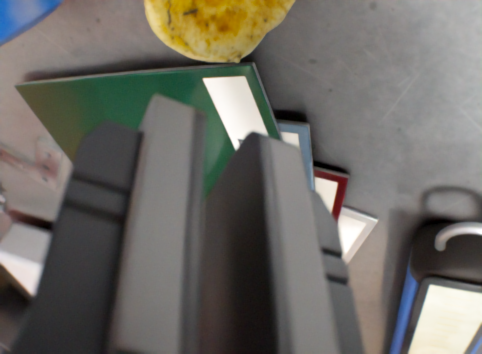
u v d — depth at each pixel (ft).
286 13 0.546
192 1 0.478
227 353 0.166
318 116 0.716
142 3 0.660
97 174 0.169
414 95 0.626
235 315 0.171
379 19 0.559
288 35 0.623
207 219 0.240
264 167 0.195
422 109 0.639
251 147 0.213
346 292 0.185
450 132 0.651
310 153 0.742
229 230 0.205
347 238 0.916
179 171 0.170
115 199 0.165
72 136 0.914
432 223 0.815
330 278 0.188
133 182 0.175
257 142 0.208
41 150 1.054
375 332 1.234
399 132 0.685
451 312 0.776
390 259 0.944
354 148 0.742
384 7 0.545
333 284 0.184
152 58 0.738
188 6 0.477
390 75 0.616
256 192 0.190
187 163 0.175
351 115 0.692
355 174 0.787
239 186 0.211
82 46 0.768
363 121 0.693
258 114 0.697
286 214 0.180
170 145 0.178
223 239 0.208
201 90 0.700
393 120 0.672
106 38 0.736
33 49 0.815
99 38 0.741
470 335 0.819
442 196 0.755
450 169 0.704
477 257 0.717
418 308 0.802
